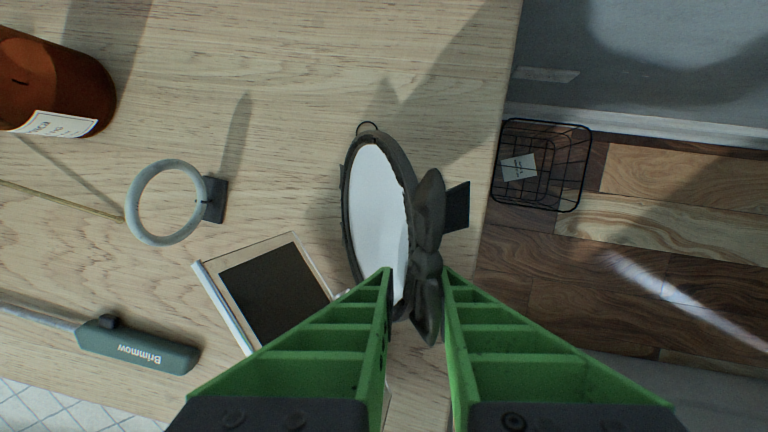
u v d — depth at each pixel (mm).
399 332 316
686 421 802
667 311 1071
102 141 346
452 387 102
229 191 329
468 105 285
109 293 365
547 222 1101
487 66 280
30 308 384
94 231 359
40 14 342
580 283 1104
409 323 314
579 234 1089
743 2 373
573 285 1108
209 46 317
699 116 844
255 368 89
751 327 1037
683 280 1054
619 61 579
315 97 306
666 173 1030
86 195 356
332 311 115
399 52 290
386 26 289
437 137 292
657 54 532
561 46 552
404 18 286
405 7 285
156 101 332
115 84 337
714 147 1003
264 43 308
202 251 341
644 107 834
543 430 63
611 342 1108
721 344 1055
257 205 326
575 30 492
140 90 333
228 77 317
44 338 386
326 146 309
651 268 1065
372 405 81
